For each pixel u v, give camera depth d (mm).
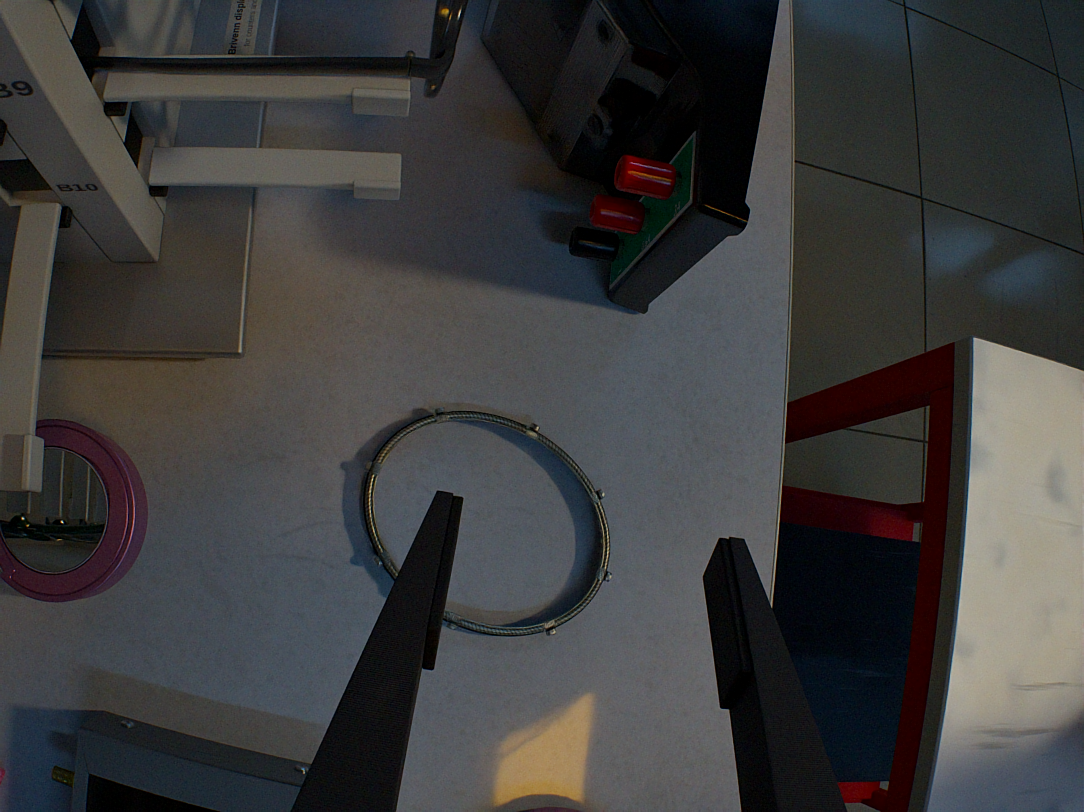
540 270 332
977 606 379
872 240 1366
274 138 318
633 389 331
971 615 377
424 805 286
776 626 135
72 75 175
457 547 306
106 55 204
